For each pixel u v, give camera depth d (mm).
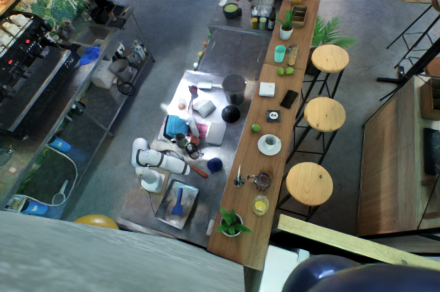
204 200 1615
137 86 3283
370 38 3237
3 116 1973
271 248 1482
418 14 3337
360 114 2766
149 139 2902
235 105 1914
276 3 2392
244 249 1236
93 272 238
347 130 2697
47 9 2372
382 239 1931
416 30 3218
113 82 3050
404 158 1722
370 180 2180
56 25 2501
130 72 3013
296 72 1690
